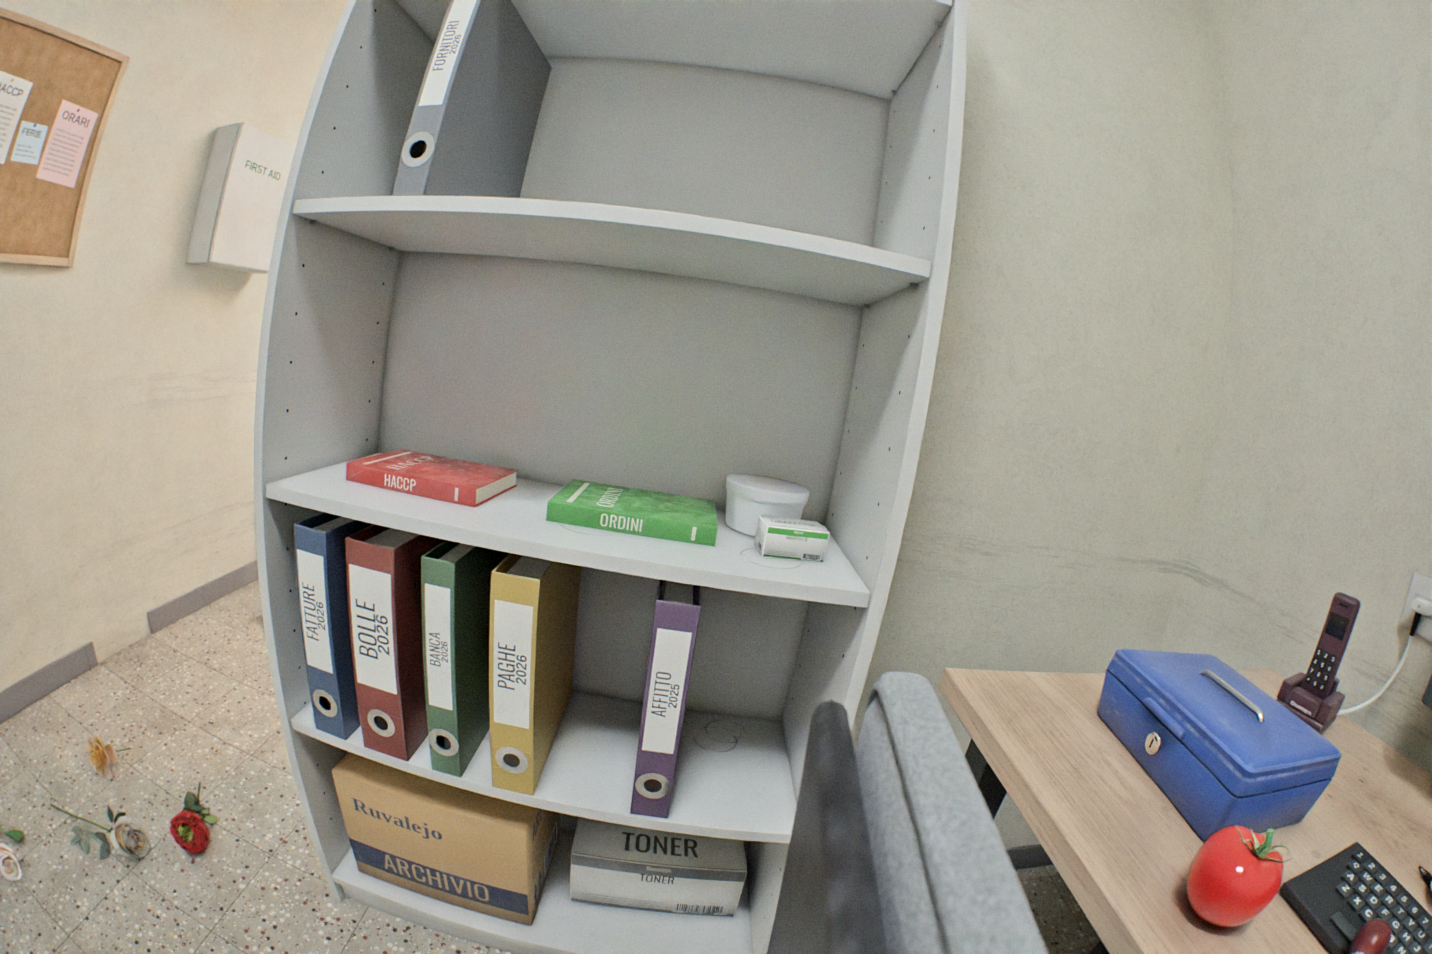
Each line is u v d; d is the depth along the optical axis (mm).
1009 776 427
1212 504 917
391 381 864
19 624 639
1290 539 691
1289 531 696
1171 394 913
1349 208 515
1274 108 647
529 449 886
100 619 980
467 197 543
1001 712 516
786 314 857
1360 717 444
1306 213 629
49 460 778
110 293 920
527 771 660
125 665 1015
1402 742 341
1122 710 463
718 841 904
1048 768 417
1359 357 541
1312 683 459
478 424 879
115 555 1061
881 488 647
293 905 657
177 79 873
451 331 853
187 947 430
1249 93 709
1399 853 169
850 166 818
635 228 570
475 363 862
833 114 802
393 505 628
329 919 668
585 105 795
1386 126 367
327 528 648
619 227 573
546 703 722
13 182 433
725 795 745
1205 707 365
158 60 761
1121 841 311
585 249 718
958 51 512
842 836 168
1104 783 389
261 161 1289
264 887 660
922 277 570
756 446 890
